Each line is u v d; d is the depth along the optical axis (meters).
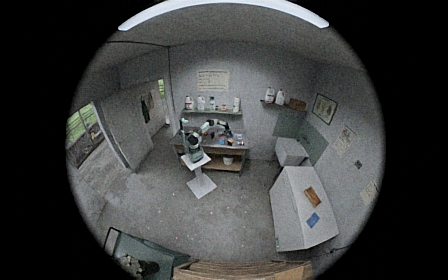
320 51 0.754
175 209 1.803
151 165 2.601
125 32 0.367
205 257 1.169
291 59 1.412
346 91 0.861
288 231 1.122
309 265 0.402
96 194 1.220
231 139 1.953
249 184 2.373
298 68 1.492
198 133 1.508
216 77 1.795
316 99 1.613
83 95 0.789
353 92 0.733
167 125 4.334
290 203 1.294
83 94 0.781
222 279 0.428
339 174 1.057
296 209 1.110
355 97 0.719
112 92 1.578
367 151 0.598
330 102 1.251
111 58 0.785
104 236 0.833
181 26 0.669
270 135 2.506
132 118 2.072
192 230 1.530
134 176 2.238
